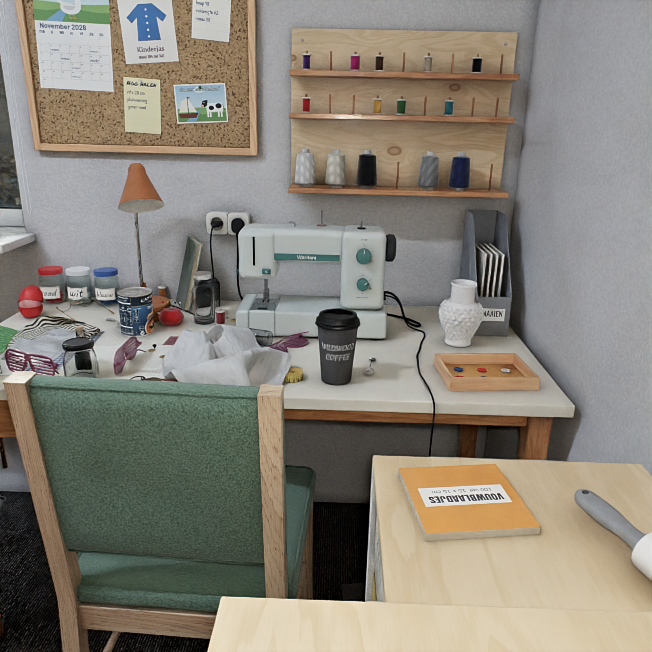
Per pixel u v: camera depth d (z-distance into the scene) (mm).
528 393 1307
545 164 1540
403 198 1813
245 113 1734
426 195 1694
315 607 550
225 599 557
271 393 892
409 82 1692
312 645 510
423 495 825
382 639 518
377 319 1575
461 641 517
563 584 688
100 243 1884
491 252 1680
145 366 1402
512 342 1611
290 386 1316
